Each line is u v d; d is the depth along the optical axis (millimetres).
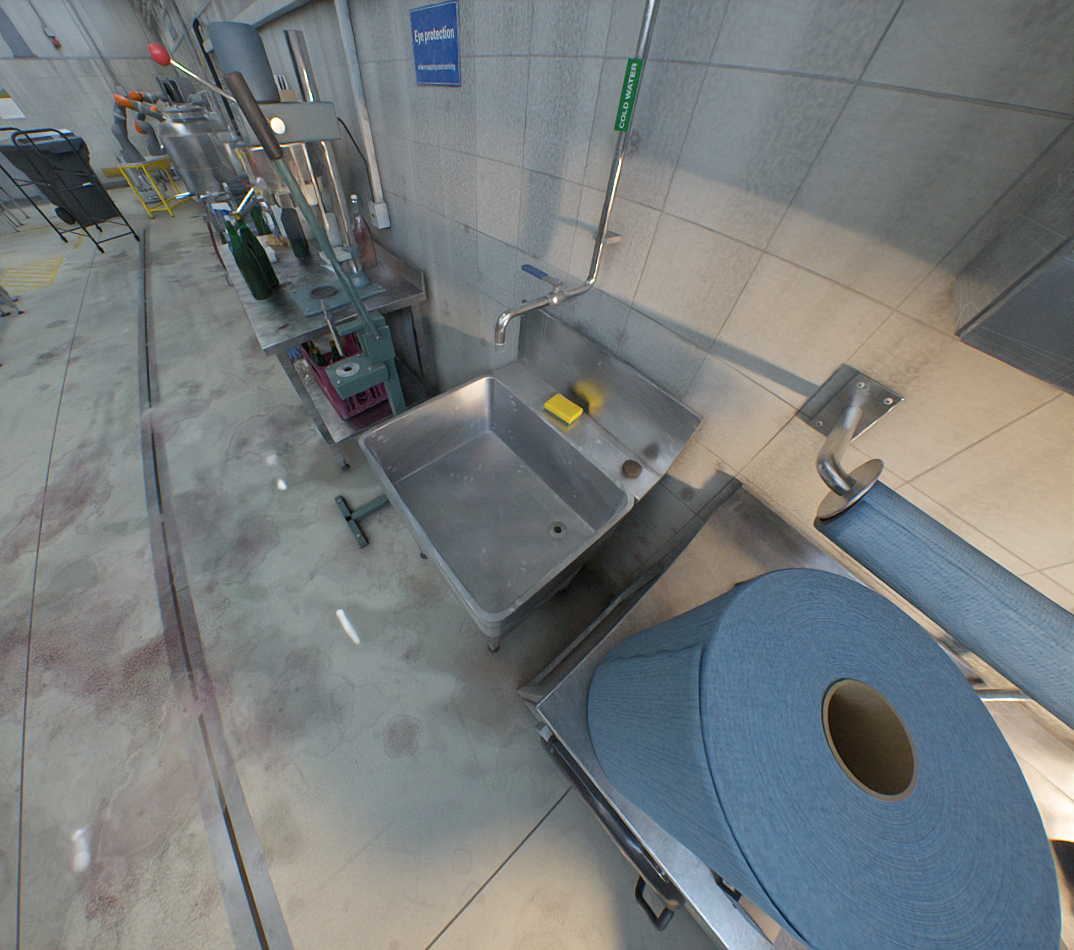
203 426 1900
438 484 1083
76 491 1541
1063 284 143
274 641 1234
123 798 875
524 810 981
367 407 1765
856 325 415
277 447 1845
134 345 2381
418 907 813
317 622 1300
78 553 1345
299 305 1251
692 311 601
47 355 2243
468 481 1099
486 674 1243
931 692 223
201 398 2050
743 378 588
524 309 611
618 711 362
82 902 726
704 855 219
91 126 5084
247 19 1352
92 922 706
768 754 200
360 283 1349
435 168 949
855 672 234
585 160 597
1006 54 227
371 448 897
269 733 1043
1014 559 379
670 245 567
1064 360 153
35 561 1296
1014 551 376
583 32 472
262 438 1877
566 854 914
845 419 435
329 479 1741
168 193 5501
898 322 378
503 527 1007
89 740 951
